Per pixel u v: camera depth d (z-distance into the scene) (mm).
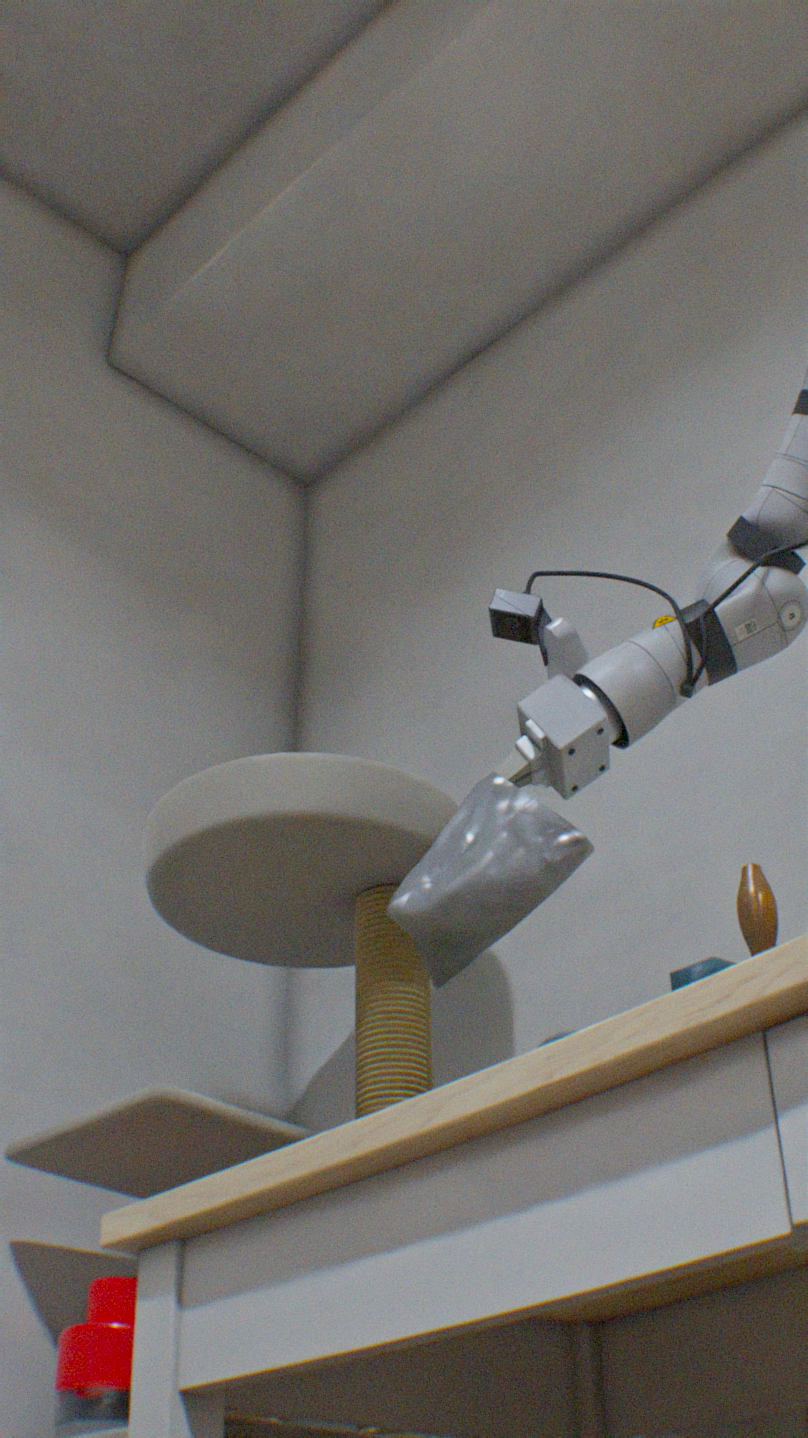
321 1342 798
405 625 1990
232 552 2150
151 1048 1622
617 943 1467
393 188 1928
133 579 1967
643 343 1882
